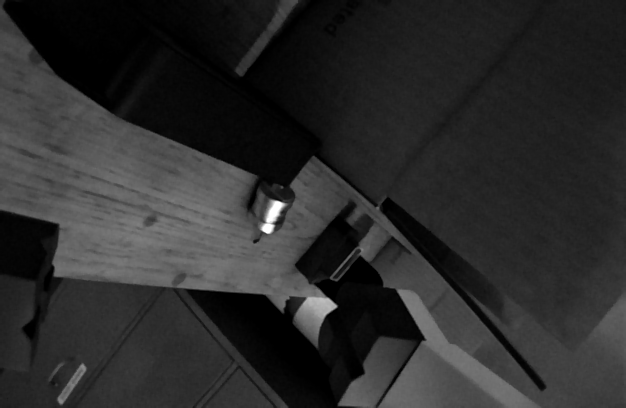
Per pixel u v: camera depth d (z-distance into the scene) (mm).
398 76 240
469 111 224
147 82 125
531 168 204
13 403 1472
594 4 211
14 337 60
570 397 1335
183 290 1296
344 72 250
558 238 191
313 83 255
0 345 60
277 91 261
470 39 231
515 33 224
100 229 267
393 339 77
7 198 204
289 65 262
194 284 393
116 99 123
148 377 1290
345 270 532
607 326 1333
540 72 214
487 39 228
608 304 176
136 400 1292
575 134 200
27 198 213
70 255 261
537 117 209
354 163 238
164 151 265
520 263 195
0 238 60
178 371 1259
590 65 204
